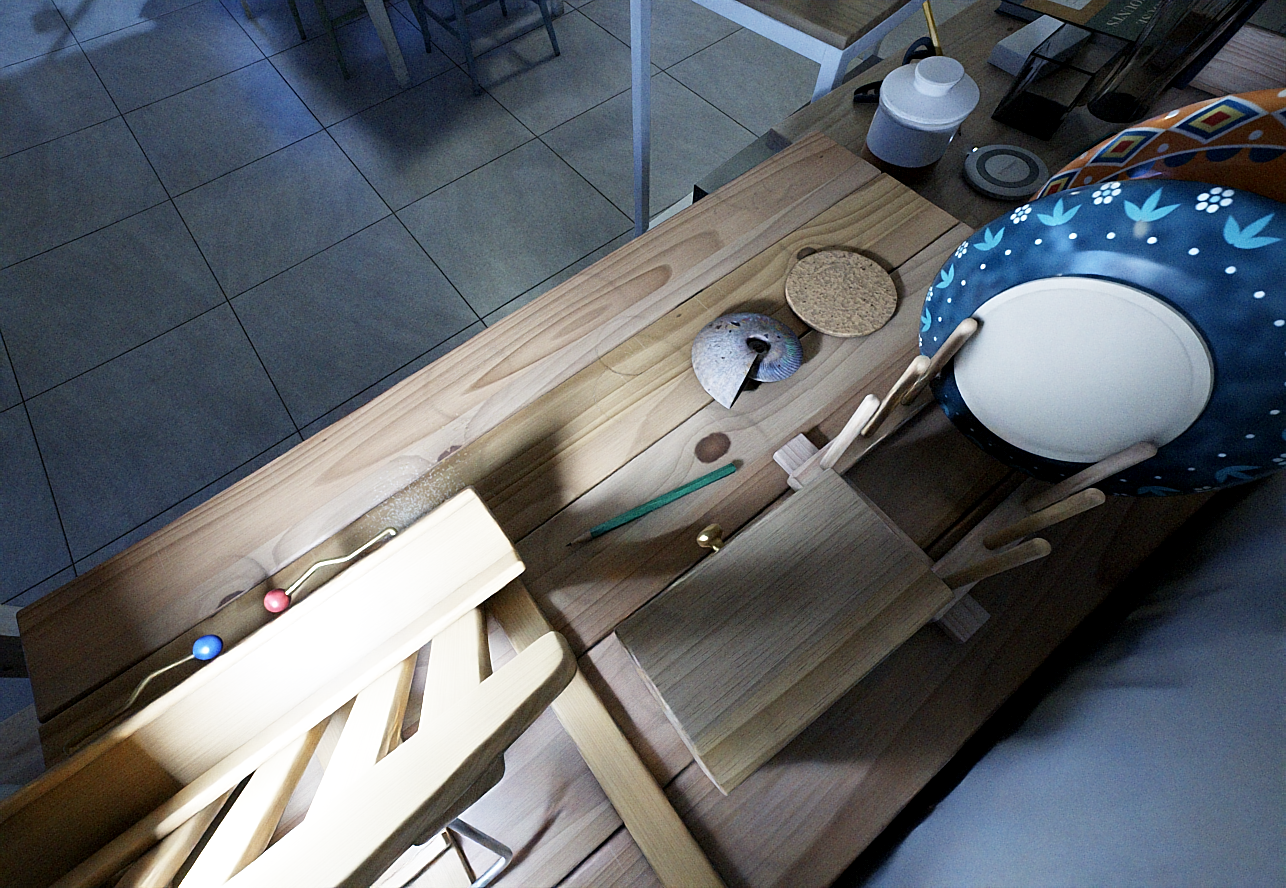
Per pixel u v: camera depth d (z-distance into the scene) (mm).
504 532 337
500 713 151
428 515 314
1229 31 668
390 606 318
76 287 1727
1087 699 302
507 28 2242
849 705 328
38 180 1961
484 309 1593
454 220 1765
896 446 399
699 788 314
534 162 1867
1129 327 258
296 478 417
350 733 228
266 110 2086
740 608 263
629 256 496
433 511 316
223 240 1788
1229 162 268
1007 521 344
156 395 1528
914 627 255
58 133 2075
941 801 319
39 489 1417
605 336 458
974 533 343
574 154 1873
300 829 160
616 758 312
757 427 413
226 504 411
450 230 1746
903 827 324
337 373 1525
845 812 305
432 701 206
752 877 294
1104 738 266
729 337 421
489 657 227
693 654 256
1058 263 268
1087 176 313
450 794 136
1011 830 257
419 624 295
